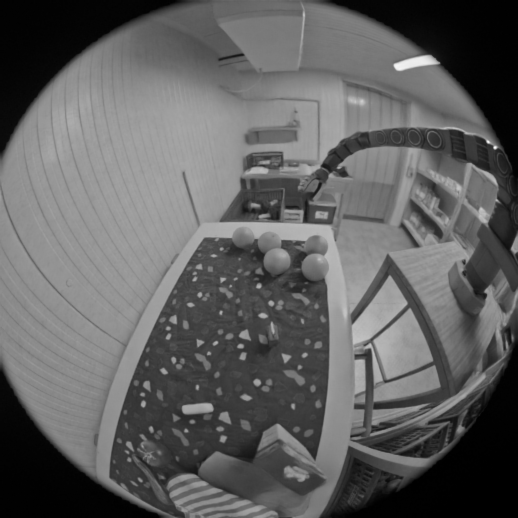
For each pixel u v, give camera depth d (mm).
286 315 409
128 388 265
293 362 320
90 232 324
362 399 720
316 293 439
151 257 603
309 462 88
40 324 143
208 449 177
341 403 231
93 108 170
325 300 425
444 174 1047
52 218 190
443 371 113
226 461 141
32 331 109
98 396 252
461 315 152
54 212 193
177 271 566
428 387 539
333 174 1434
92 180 292
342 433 177
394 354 884
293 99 1284
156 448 134
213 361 337
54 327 187
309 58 686
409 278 258
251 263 557
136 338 379
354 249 1797
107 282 398
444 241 1026
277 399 263
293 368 310
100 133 249
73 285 271
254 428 218
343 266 1629
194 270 560
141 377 295
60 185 190
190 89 555
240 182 1676
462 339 118
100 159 294
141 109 354
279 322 397
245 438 201
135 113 339
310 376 291
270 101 1352
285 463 80
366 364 299
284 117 1481
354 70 695
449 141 90
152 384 285
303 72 972
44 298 171
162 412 235
